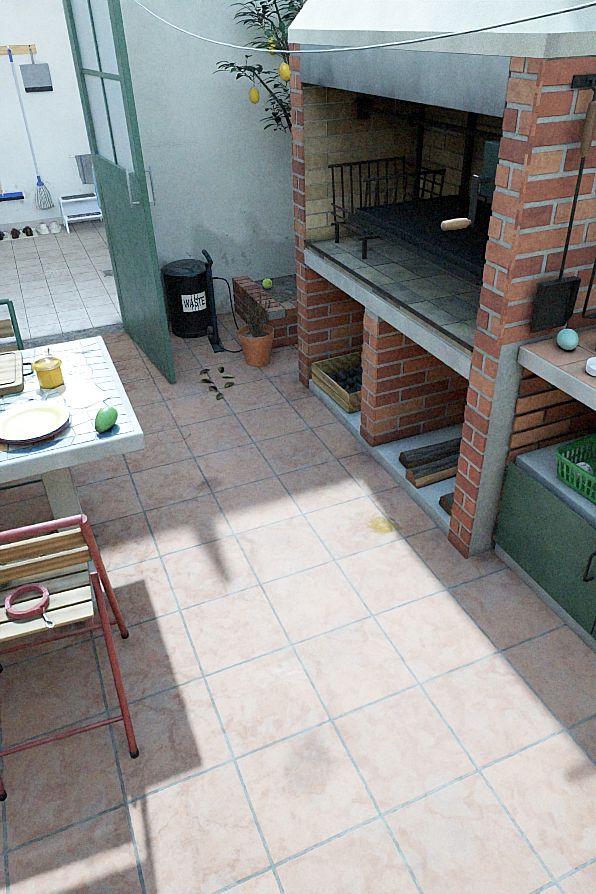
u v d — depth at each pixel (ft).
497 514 7.828
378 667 6.773
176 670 6.811
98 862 5.281
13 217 21.223
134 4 11.359
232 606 7.526
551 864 5.177
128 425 6.249
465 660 6.815
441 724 6.214
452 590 7.638
